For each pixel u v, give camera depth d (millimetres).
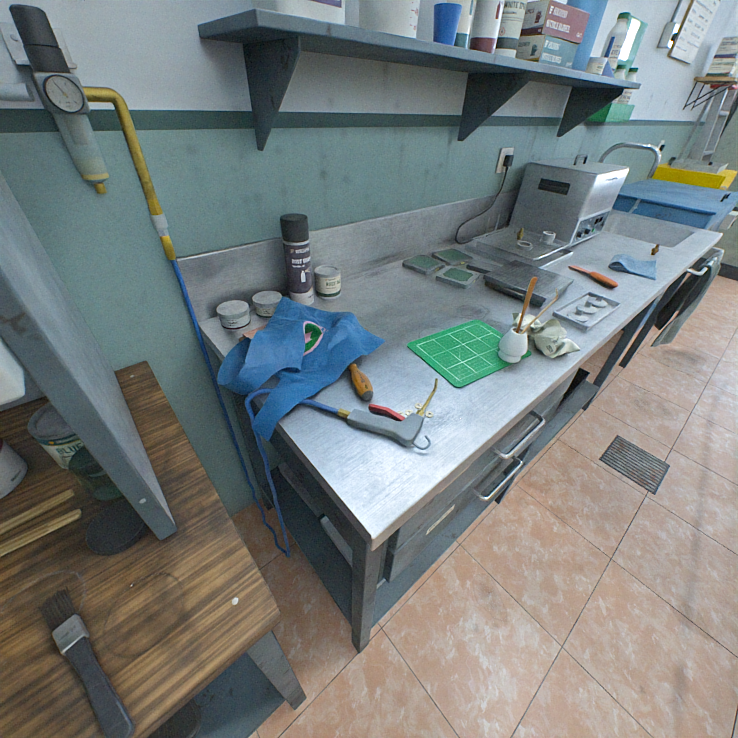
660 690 965
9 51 465
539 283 1001
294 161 797
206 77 617
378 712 910
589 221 1353
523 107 1236
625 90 1550
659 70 1814
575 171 1229
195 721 698
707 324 2679
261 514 1327
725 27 2125
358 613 786
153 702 353
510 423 623
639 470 1559
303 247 813
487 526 1326
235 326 795
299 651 1004
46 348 281
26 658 376
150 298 742
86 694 356
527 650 1027
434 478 511
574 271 1180
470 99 1016
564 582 1180
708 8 1790
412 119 952
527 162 1430
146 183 584
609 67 1195
